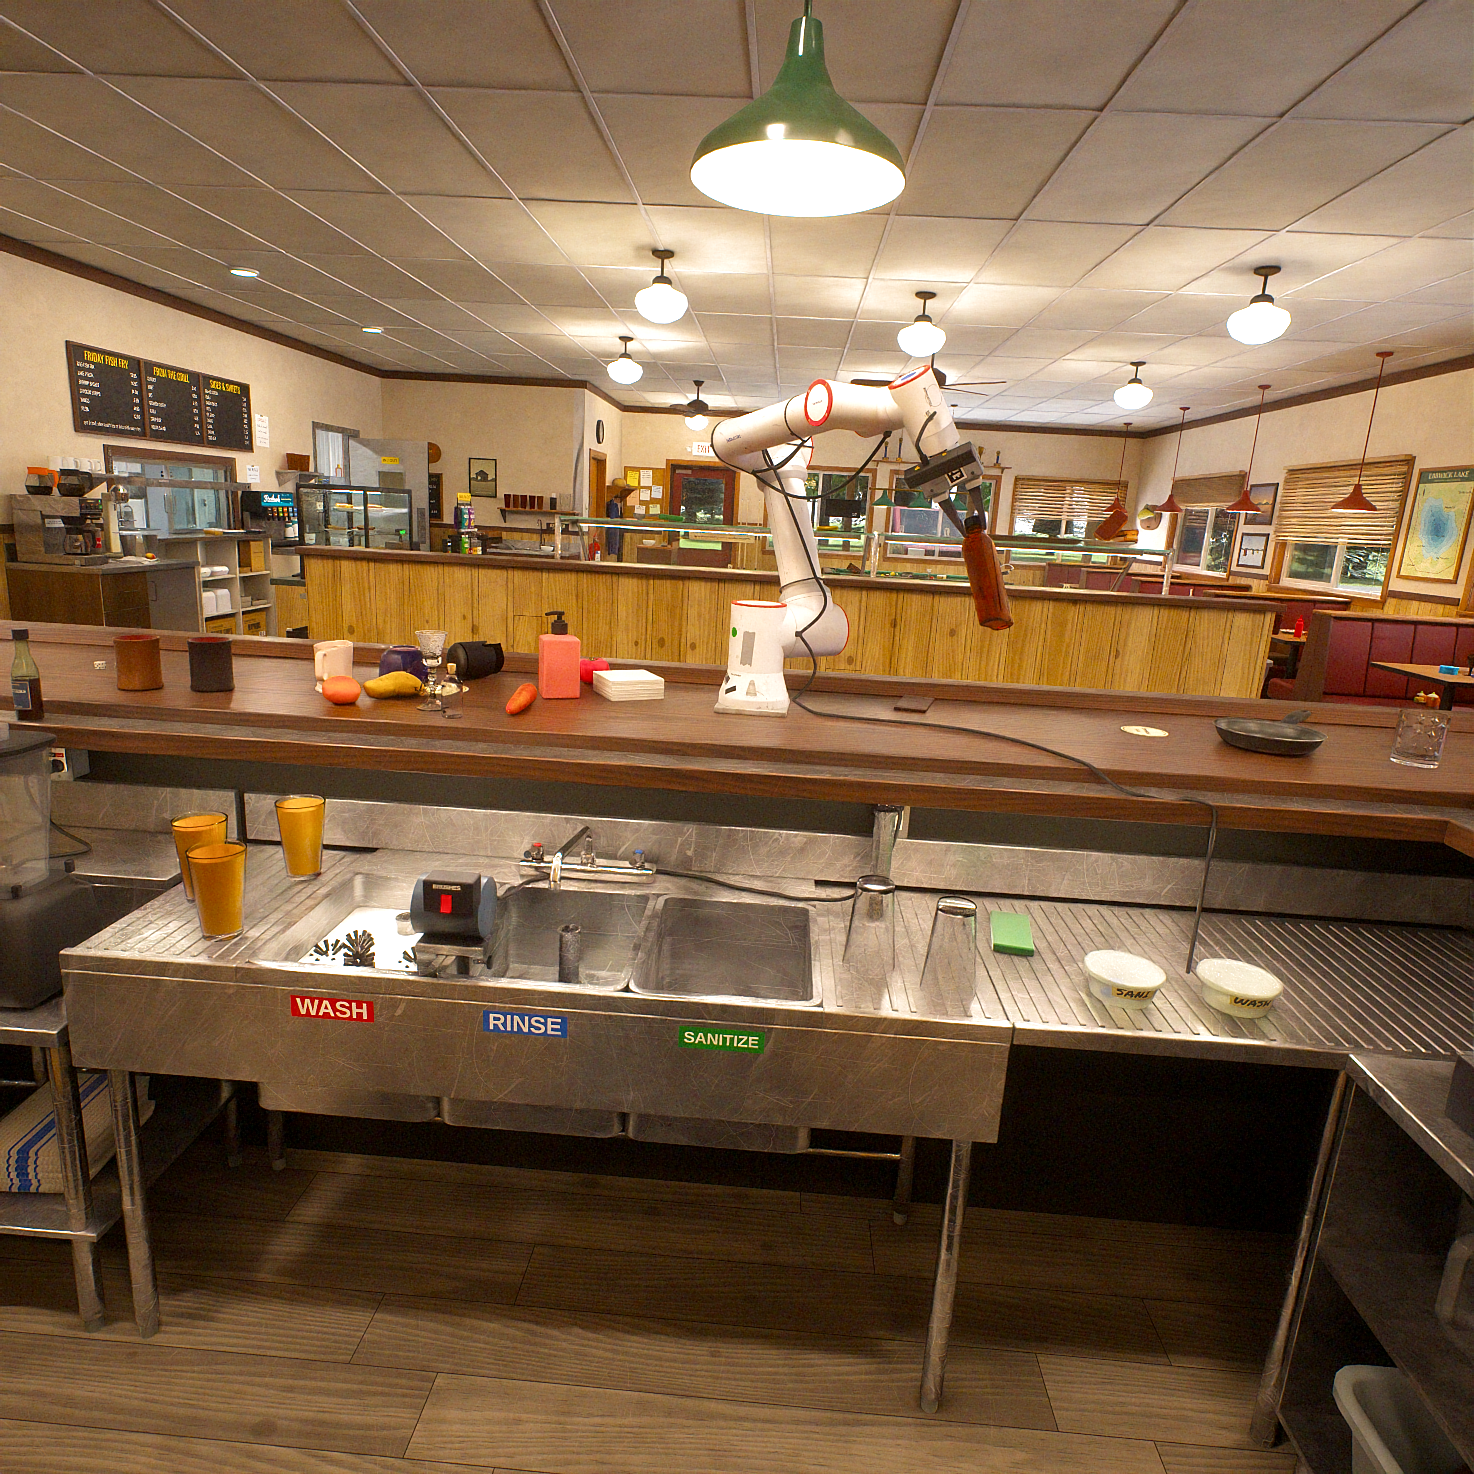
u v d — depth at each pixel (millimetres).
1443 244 4421
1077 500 13336
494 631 3716
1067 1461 1506
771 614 1879
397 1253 1844
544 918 1777
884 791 1540
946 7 2631
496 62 3114
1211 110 3172
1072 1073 1969
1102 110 3218
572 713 1831
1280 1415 1464
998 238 4709
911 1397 1601
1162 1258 1940
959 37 2789
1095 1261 1922
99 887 1713
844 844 1850
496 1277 1800
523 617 3697
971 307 6231
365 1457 1451
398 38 2987
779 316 6829
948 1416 1571
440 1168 2084
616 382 11018
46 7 2914
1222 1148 1990
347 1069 1442
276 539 8901
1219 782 1628
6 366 5846
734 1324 1725
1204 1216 2030
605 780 1562
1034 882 1846
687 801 1880
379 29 2936
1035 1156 2019
